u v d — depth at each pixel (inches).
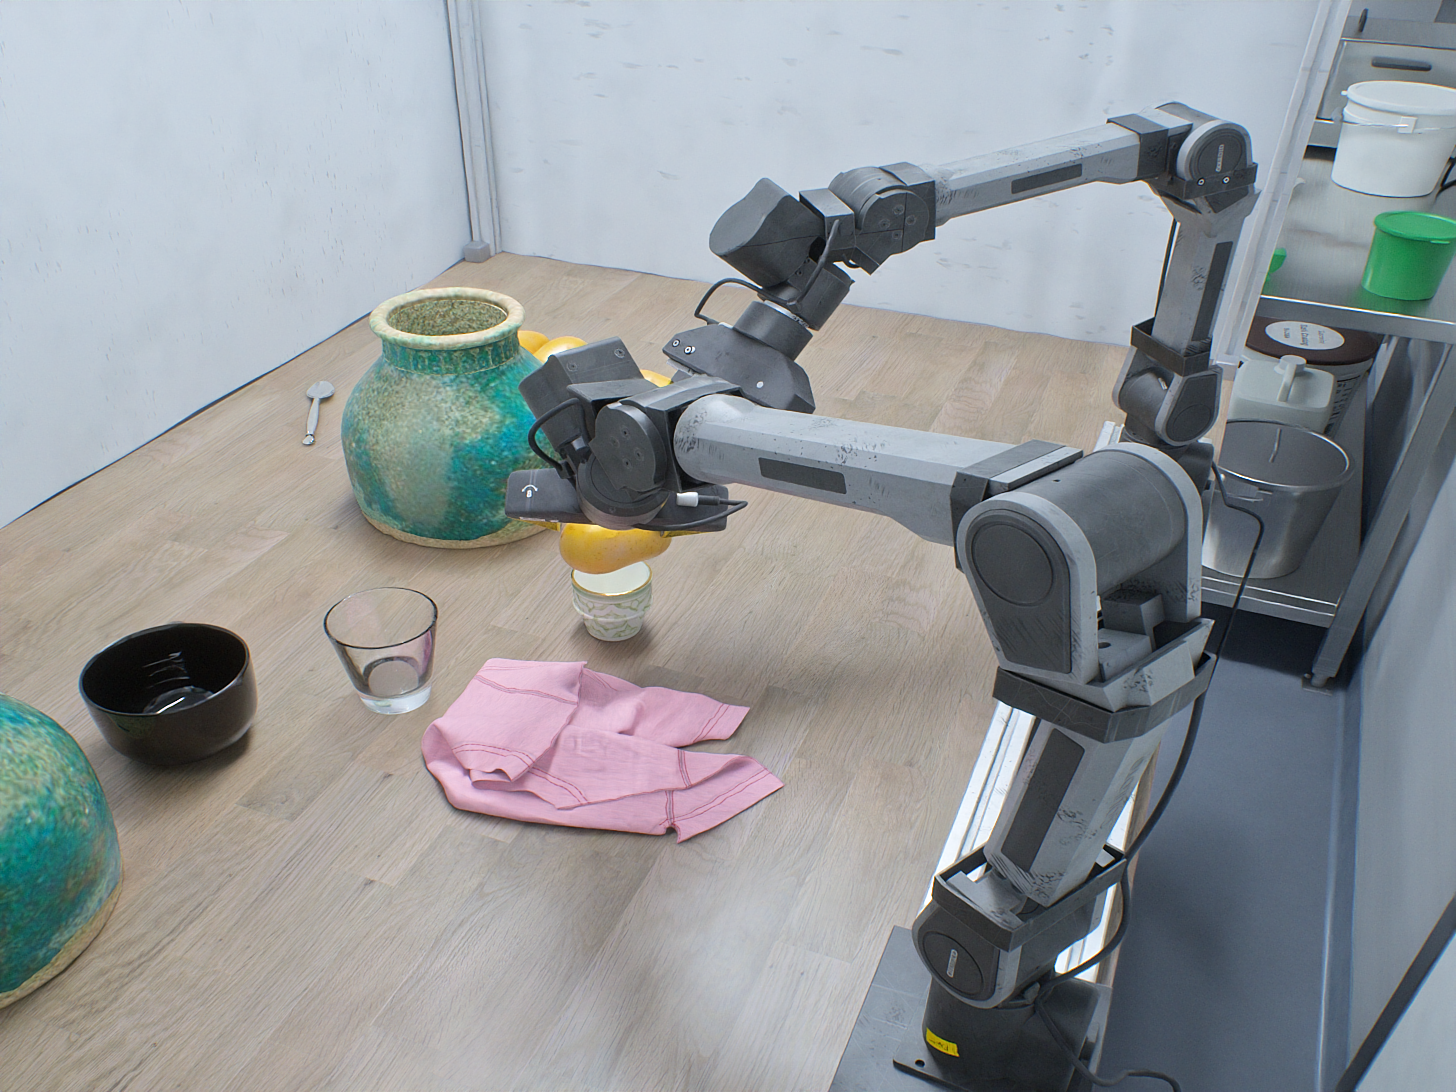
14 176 47.26
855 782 39.41
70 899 32.23
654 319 69.80
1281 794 87.28
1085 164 40.13
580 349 30.48
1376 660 89.50
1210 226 42.94
